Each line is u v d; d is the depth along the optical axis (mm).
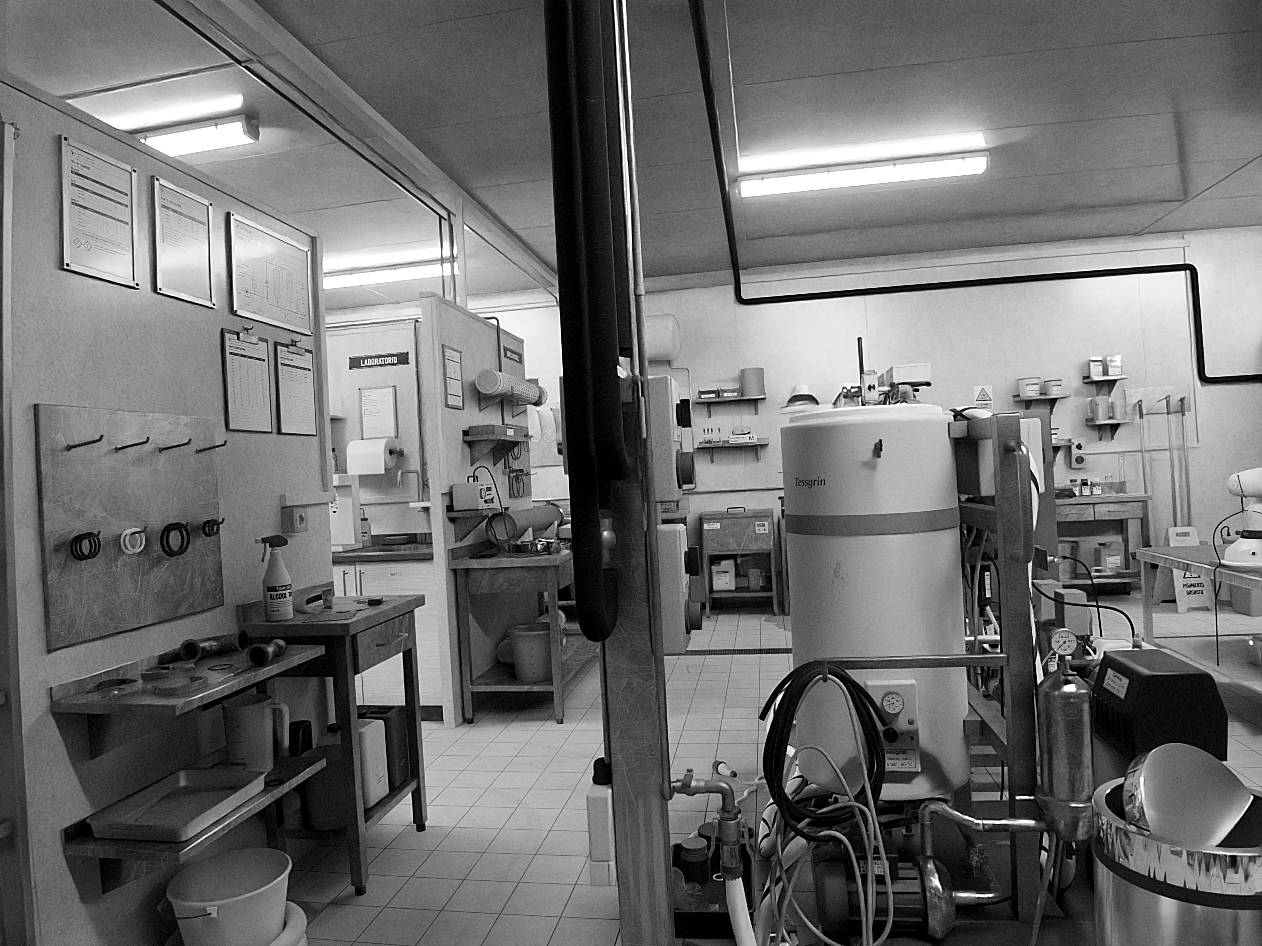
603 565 1577
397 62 3201
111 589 1903
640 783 1565
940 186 5053
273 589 2397
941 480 1932
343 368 4834
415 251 5875
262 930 1936
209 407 2321
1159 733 1637
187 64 3085
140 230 2077
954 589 1952
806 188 4736
